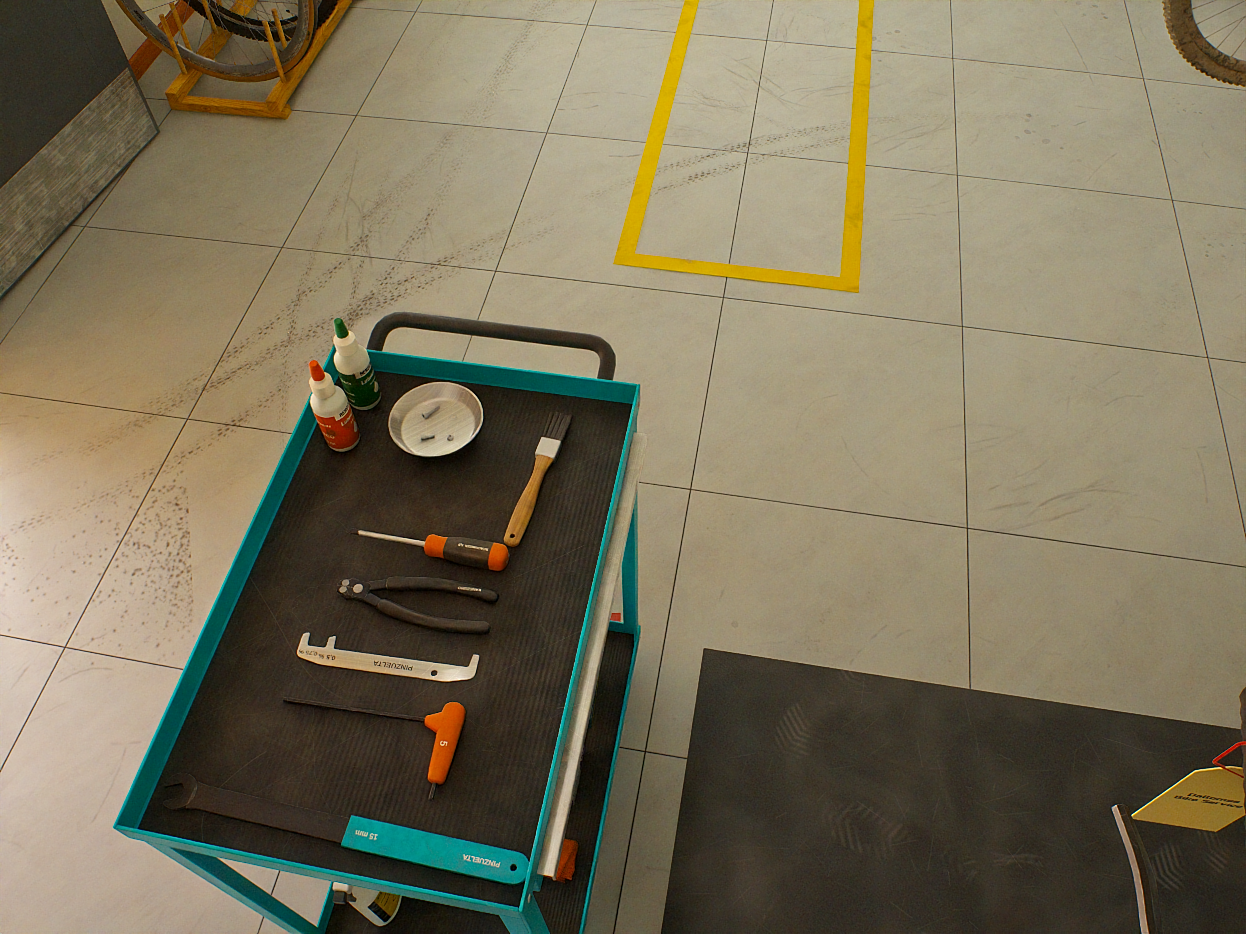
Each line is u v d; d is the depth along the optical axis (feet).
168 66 10.528
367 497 3.977
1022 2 10.993
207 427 7.619
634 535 4.973
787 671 6.359
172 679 6.406
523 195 9.150
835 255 8.612
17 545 7.021
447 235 8.843
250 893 4.155
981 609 6.607
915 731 6.111
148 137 9.650
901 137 9.568
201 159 9.563
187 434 7.583
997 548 6.879
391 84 10.222
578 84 10.156
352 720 3.434
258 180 9.353
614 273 8.522
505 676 3.522
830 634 6.523
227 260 8.712
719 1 11.056
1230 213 8.884
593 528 3.875
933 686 6.280
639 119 9.790
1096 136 9.554
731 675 6.350
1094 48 10.448
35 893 5.630
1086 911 5.476
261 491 7.262
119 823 3.138
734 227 8.840
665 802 5.903
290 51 9.692
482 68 10.358
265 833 3.211
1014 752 6.019
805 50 10.461
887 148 9.470
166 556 6.950
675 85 10.108
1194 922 5.424
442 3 11.134
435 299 8.378
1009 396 7.667
